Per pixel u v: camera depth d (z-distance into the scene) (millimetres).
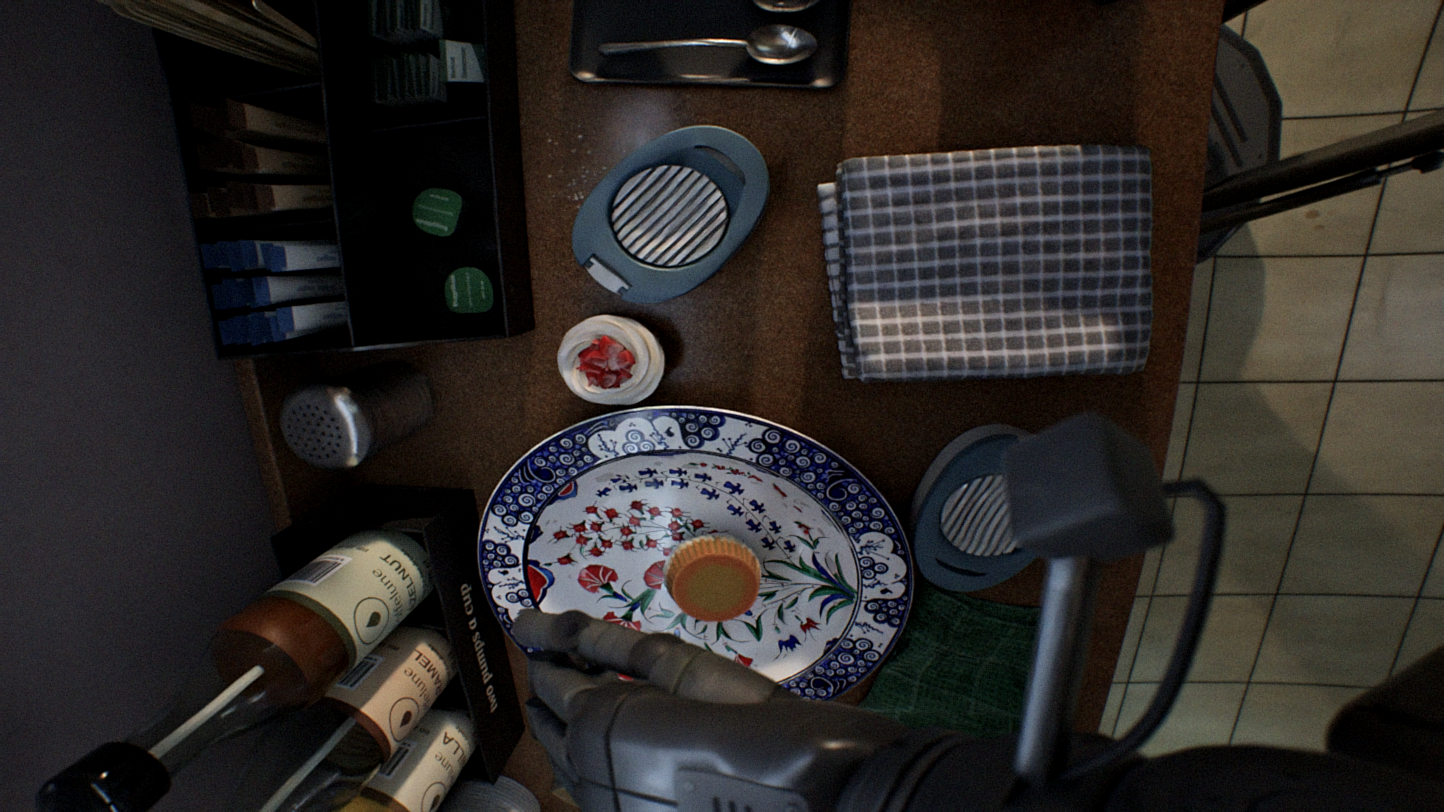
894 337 344
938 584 418
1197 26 336
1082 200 312
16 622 273
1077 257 320
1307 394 1204
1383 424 1200
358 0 351
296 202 352
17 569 274
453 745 453
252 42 338
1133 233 314
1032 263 324
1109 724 1485
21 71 277
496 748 489
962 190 324
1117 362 327
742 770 154
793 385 429
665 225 387
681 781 160
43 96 285
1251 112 874
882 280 347
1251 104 871
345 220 357
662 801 164
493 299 411
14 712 273
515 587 455
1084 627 115
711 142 360
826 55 367
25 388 278
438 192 395
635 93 390
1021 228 320
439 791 421
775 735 156
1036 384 408
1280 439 1237
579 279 428
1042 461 116
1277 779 100
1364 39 1026
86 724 300
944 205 328
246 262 337
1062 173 309
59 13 292
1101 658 458
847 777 143
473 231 424
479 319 441
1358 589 1304
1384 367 1169
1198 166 357
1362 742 116
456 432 472
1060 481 110
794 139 386
